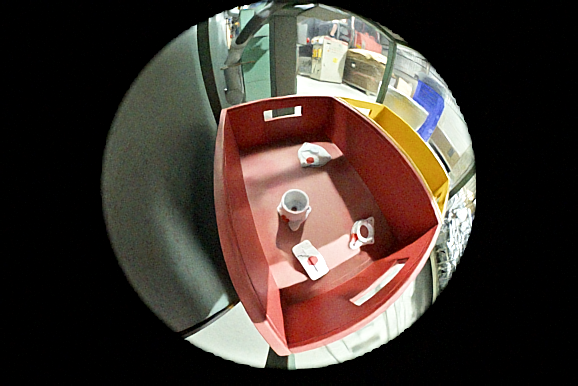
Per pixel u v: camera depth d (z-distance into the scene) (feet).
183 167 0.438
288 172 1.029
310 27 4.984
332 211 0.852
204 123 0.785
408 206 0.551
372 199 0.894
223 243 0.300
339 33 3.574
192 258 0.301
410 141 0.996
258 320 0.172
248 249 0.415
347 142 1.036
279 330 0.178
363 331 0.475
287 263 0.665
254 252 0.480
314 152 1.045
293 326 0.245
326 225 0.798
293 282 0.594
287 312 0.398
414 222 0.495
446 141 2.025
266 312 0.216
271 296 0.358
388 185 0.717
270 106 0.901
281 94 1.914
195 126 0.607
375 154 0.767
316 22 3.574
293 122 1.124
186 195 0.423
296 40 0.944
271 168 1.050
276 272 0.628
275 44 0.971
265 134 1.137
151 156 0.211
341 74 5.982
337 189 0.948
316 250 0.643
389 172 0.681
